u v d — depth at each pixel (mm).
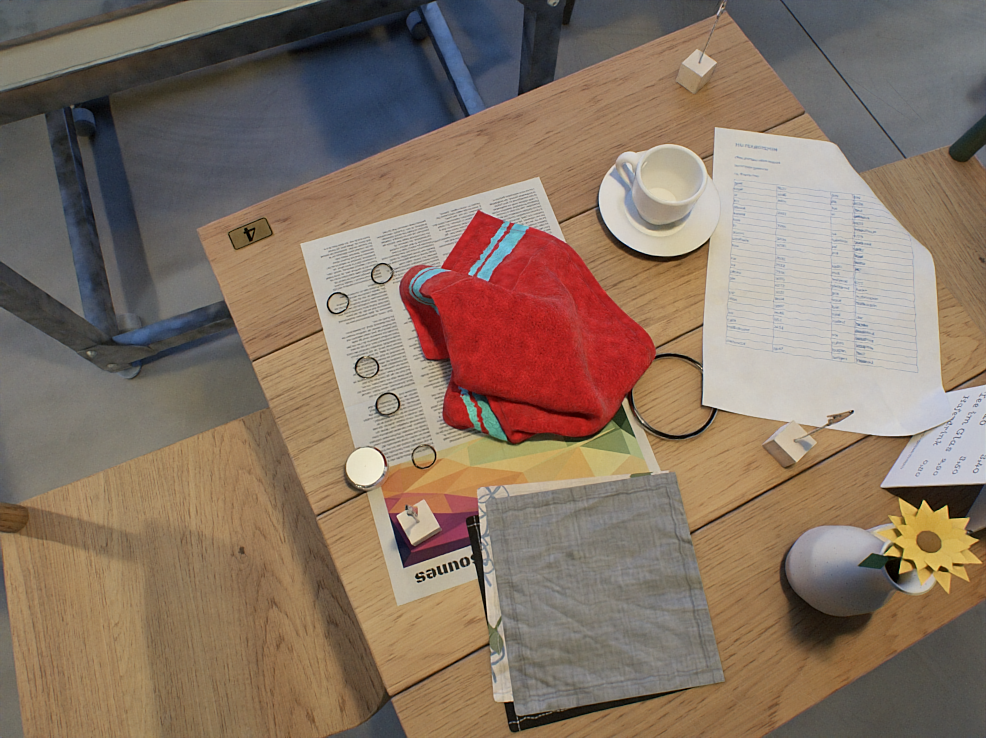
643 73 697
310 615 784
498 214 641
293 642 774
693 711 502
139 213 1485
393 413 570
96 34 676
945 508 350
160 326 1276
